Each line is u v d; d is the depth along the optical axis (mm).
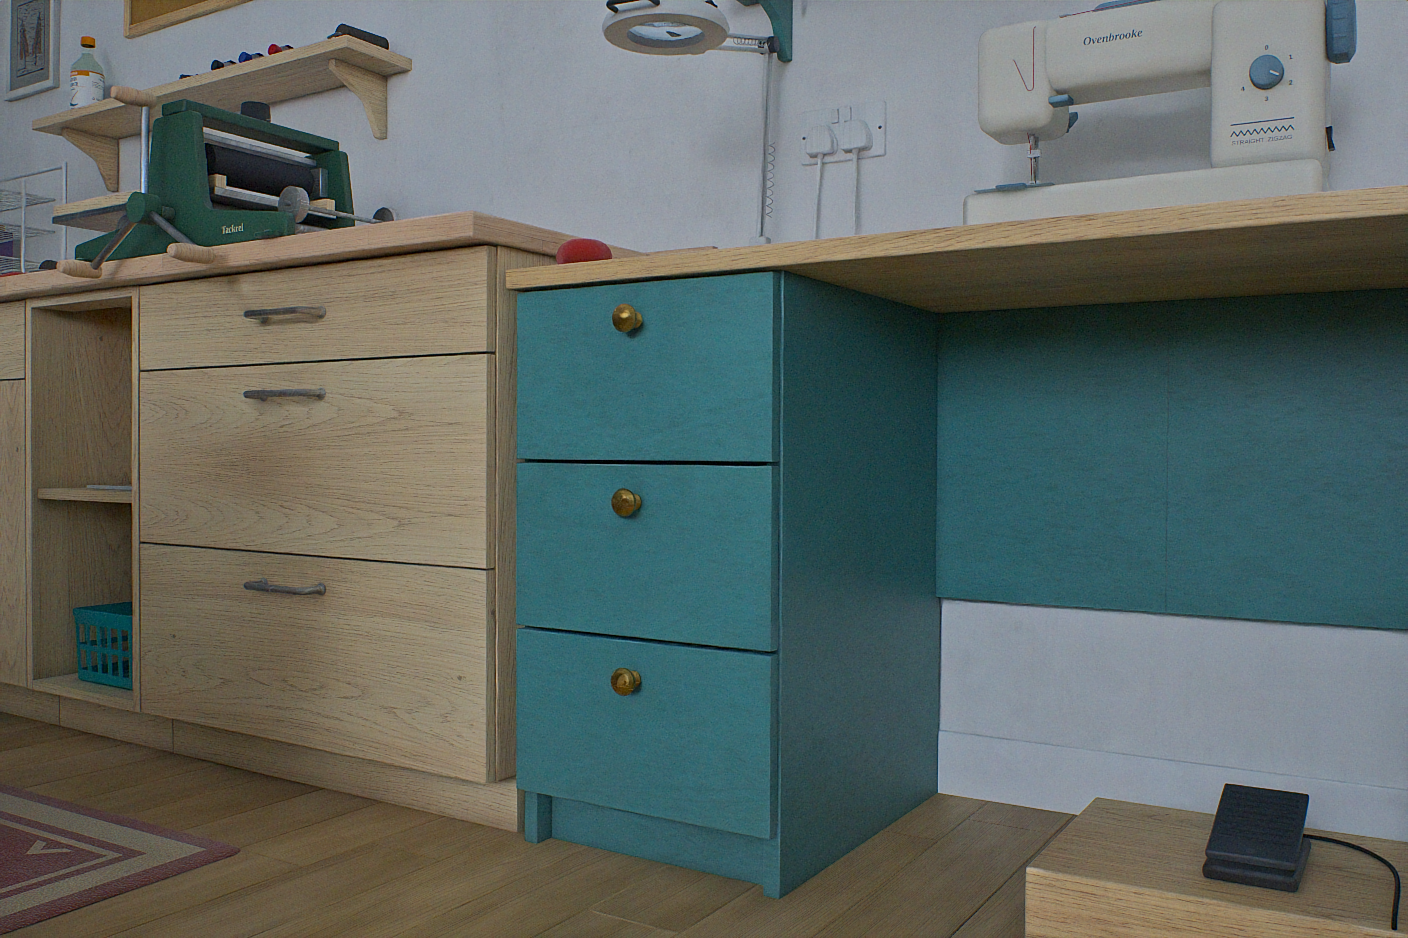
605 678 1473
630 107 2105
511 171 2250
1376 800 1493
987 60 1433
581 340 1487
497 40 2266
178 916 1303
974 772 1771
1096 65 1370
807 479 1417
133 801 1727
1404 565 1460
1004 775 1747
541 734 1527
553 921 1303
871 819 1591
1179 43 1322
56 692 2081
